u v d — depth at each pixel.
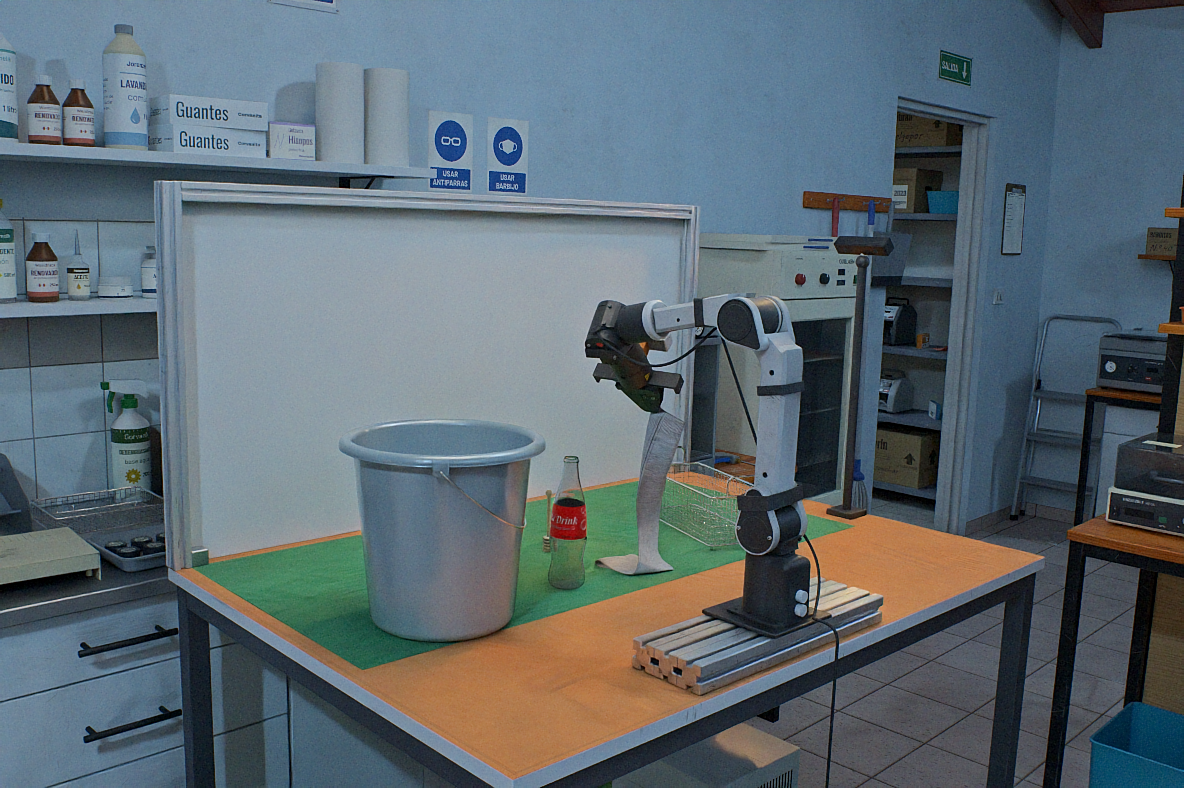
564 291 2.287
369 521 1.475
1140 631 2.749
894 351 5.925
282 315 1.855
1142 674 2.790
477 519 1.447
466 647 1.474
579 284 2.313
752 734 2.268
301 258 1.865
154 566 1.886
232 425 1.818
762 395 1.450
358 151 2.513
